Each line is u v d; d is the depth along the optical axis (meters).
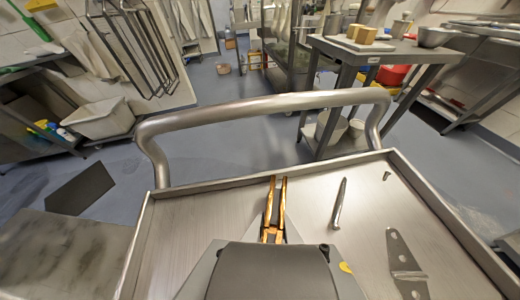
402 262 0.131
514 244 0.573
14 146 1.077
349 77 0.522
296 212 0.178
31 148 1.145
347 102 0.180
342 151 1.000
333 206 0.179
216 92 2.141
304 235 0.160
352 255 0.142
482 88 1.176
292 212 0.179
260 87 2.146
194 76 2.735
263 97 0.169
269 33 2.068
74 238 0.203
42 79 1.083
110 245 0.197
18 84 1.103
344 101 0.178
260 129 1.498
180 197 0.199
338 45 0.513
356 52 0.443
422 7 1.478
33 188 1.174
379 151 0.207
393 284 0.121
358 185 0.195
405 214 0.163
